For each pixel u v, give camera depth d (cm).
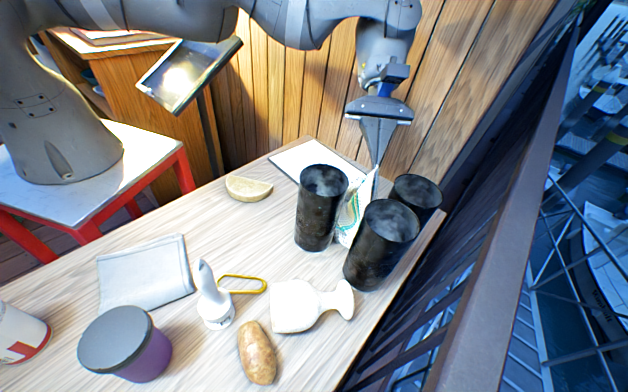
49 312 45.1
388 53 50.8
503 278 32.0
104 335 32.0
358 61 55.7
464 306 29.9
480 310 28.6
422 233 69.0
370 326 50.0
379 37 50.8
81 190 61.9
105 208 61.4
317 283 55.1
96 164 65.3
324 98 91.1
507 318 28.3
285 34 52.4
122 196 65.1
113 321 33.2
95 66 89.0
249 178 76.4
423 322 56.2
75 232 56.7
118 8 46.9
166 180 135.7
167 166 77.8
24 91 50.3
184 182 89.2
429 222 72.3
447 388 22.9
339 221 63.9
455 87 62.8
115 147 70.1
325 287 54.6
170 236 57.9
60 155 60.3
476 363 24.7
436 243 143.1
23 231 77.4
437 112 68.7
